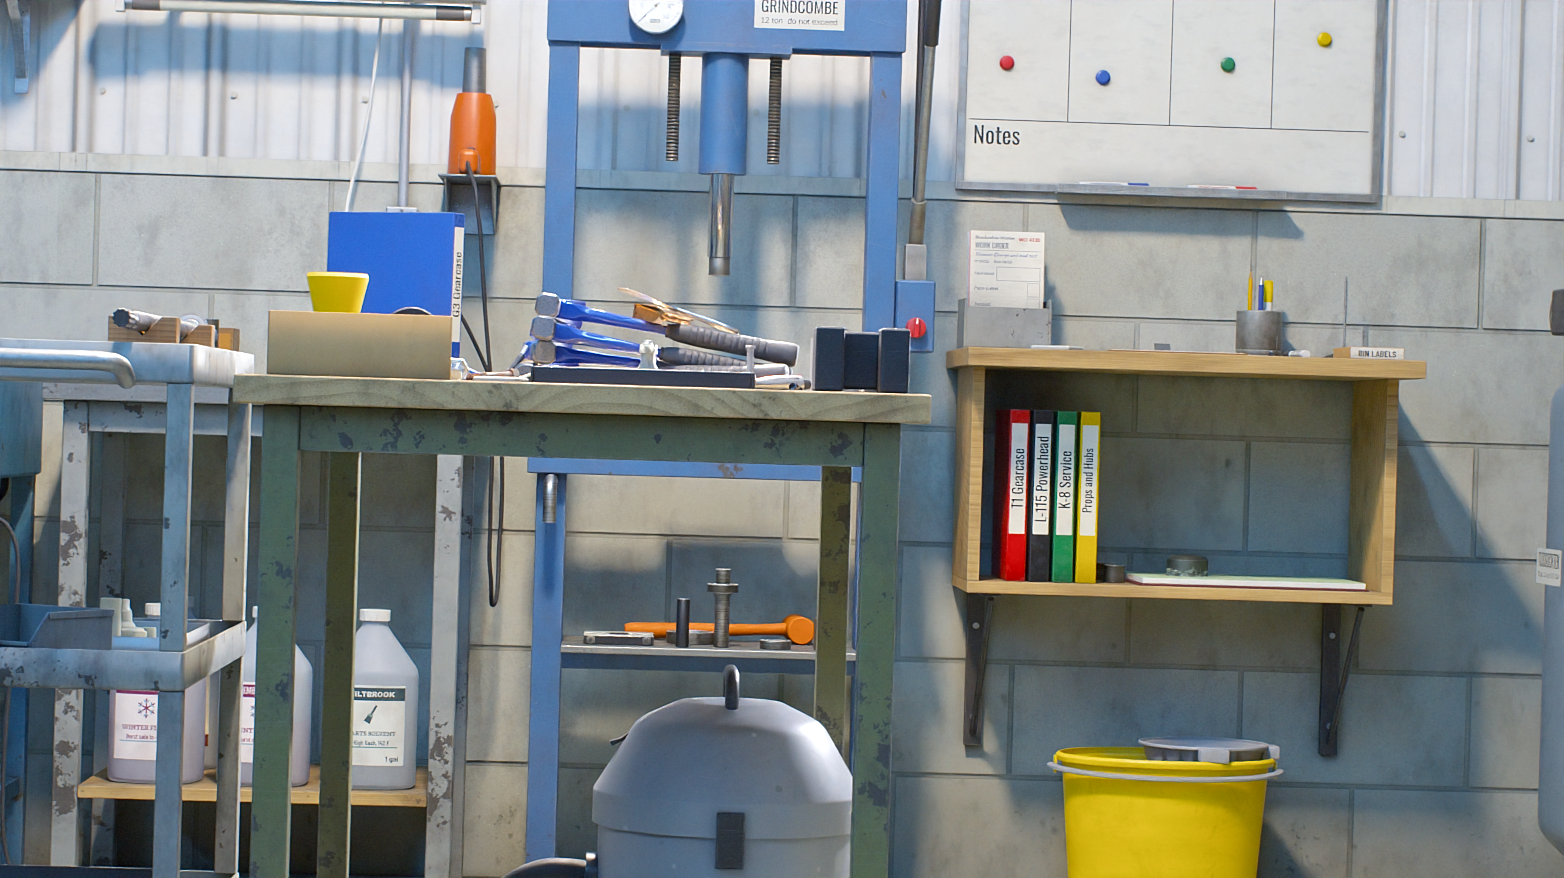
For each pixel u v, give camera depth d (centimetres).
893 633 410.1
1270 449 658.1
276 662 407.5
